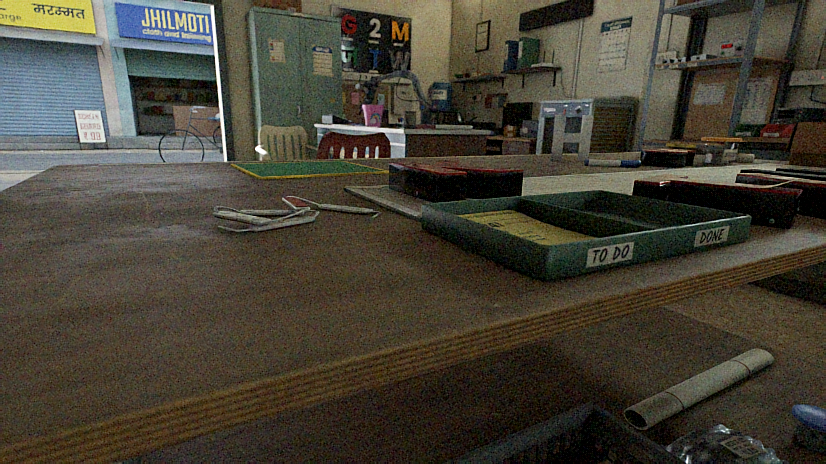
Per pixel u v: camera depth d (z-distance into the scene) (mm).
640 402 1093
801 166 1199
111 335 221
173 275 304
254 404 186
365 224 463
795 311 2288
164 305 256
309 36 4680
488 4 5290
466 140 2769
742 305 2347
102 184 684
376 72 5605
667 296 318
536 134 4306
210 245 376
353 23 5332
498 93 5273
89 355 202
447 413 1092
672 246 366
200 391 177
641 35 3684
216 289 281
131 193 613
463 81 5694
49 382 182
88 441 159
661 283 311
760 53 2747
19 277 295
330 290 283
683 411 1123
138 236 399
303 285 291
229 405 181
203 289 281
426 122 3311
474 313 254
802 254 407
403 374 220
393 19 5553
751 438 994
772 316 2220
